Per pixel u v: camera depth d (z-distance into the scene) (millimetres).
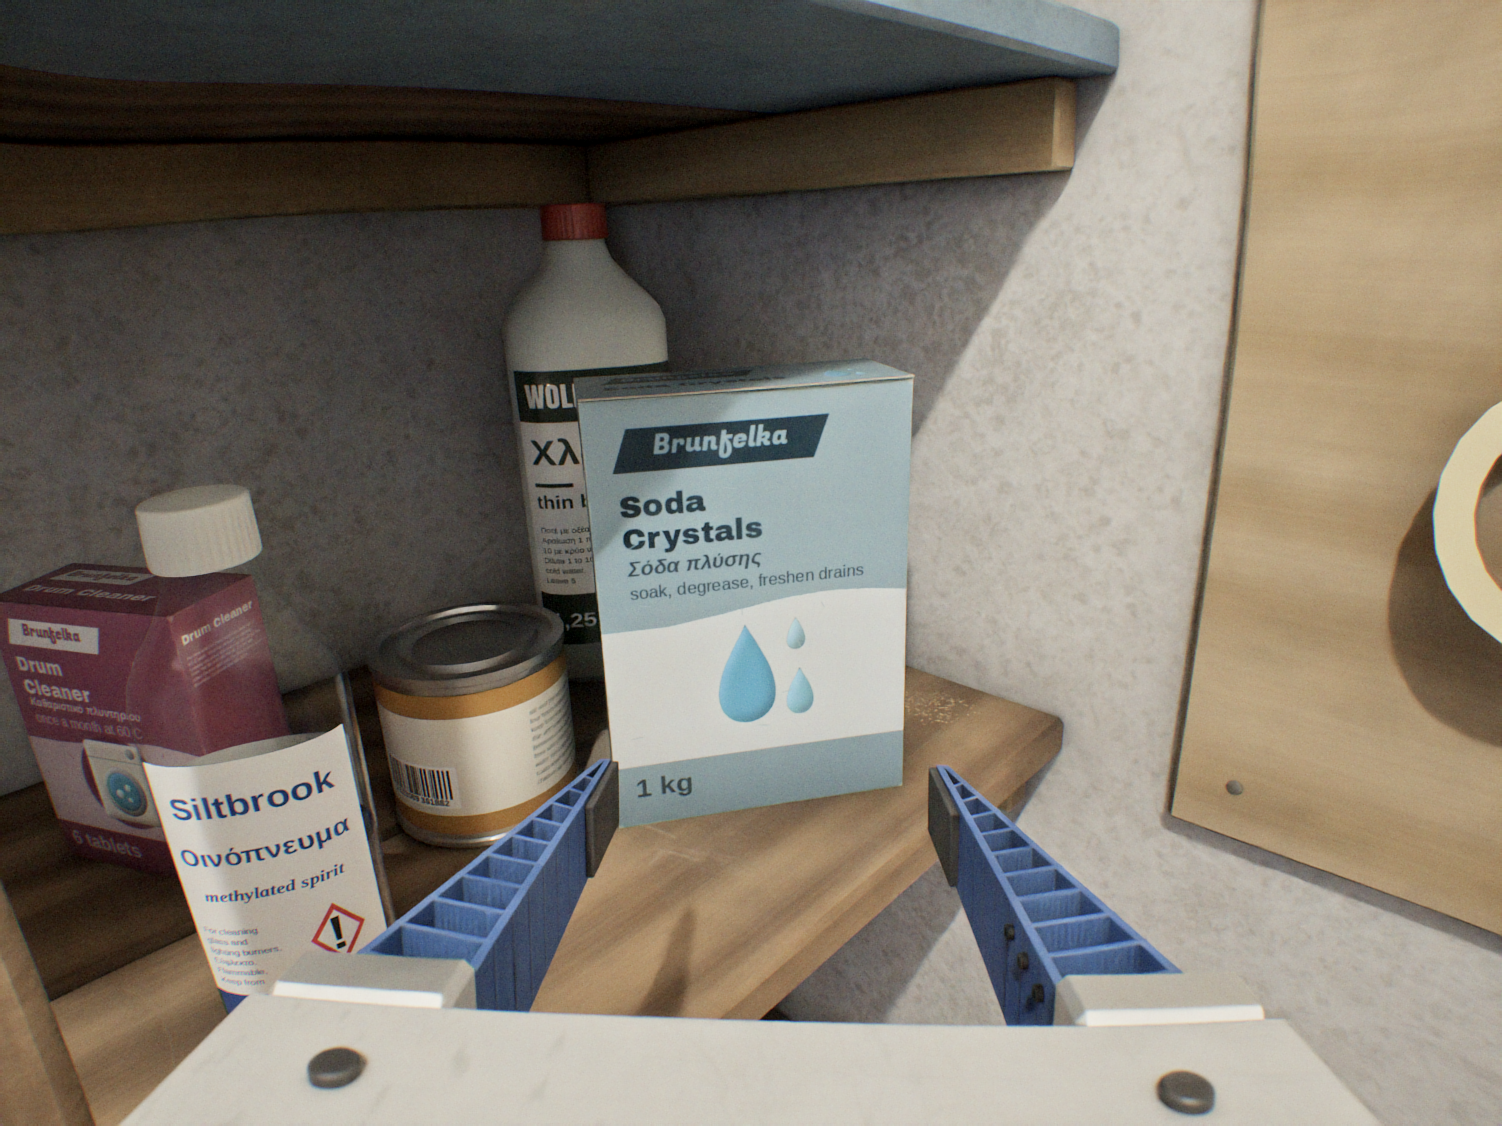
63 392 456
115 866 409
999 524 506
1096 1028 110
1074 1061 104
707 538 389
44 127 375
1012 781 471
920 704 526
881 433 388
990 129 428
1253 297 375
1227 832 445
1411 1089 426
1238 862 461
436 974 129
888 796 442
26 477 452
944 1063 105
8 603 370
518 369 501
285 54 279
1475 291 319
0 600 371
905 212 495
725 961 347
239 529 252
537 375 497
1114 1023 118
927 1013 654
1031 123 414
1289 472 383
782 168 517
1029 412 476
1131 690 478
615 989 336
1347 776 397
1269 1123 91
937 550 539
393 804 454
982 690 544
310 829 273
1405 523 356
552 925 182
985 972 604
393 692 395
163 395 493
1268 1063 101
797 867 396
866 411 384
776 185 523
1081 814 520
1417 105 317
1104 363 442
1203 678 434
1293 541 390
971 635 539
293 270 529
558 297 492
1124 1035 109
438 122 478
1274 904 452
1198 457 424
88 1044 312
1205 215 393
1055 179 435
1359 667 383
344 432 571
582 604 543
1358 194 336
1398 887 391
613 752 414
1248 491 397
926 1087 101
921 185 484
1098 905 158
